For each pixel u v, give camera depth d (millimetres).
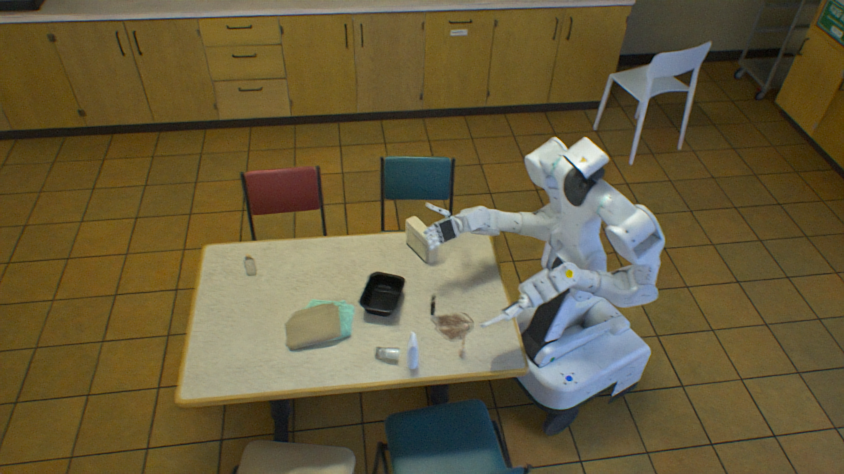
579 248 2331
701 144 4620
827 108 4361
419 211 3968
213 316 2353
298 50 4129
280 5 3938
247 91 4272
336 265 2564
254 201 2944
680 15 5196
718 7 5199
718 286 3602
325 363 2222
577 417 2962
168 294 3404
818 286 3632
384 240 2680
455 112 4732
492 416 2948
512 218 2452
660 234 2082
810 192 4259
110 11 3789
